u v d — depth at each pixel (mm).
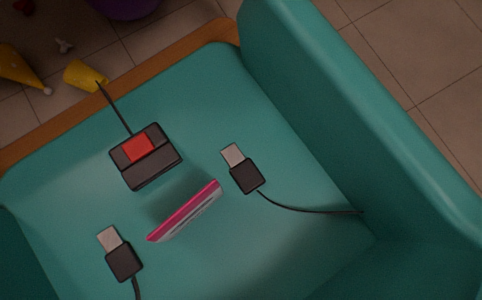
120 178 370
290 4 247
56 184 369
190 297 343
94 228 359
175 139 380
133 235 357
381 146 233
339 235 356
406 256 270
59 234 358
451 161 936
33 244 355
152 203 364
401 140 224
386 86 985
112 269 340
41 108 975
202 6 1046
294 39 250
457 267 214
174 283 346
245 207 363
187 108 388
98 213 362
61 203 365
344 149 290
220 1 1049
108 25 1033
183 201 365
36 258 351
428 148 223
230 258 351
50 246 355
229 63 400
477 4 1043
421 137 225
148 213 362
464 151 942
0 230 327
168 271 349
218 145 378
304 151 376
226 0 1050
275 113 386
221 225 359
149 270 349
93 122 385
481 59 1002
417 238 270
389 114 228
